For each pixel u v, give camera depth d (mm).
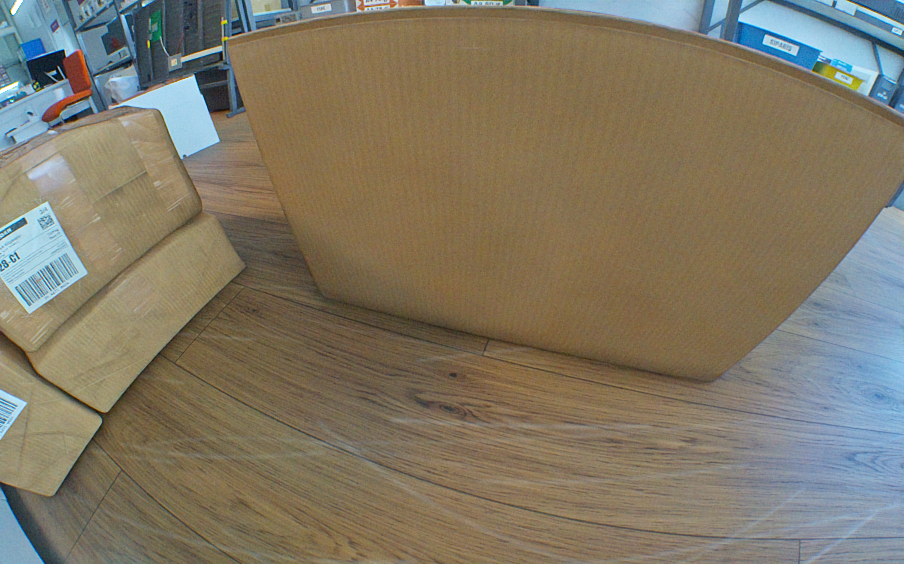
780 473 290
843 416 322
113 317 362
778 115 158
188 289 482
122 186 329
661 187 237
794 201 196
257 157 1005
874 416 305
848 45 727
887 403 313
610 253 303
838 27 686
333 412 398
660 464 331
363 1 1161
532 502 315
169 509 282
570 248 314
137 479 302
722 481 301
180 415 379
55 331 299
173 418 374
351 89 253
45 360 268
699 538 256
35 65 1672
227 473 329
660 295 319
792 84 138
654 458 338
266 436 369
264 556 261
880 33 540
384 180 320
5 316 219
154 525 262
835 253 205
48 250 256
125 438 341
